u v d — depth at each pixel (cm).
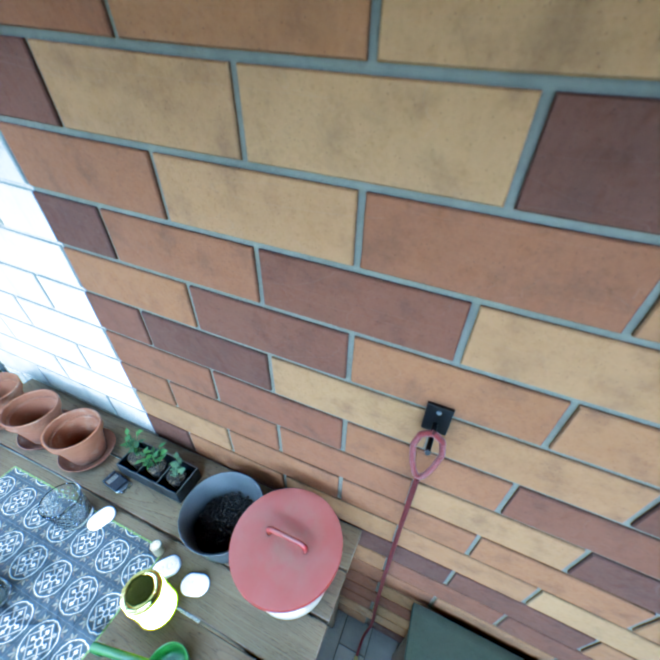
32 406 103.9
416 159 34.9
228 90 38.2
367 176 37.7
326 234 43.9
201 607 76.1
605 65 26.3
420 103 32.0
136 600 66.4
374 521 84.8
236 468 99.2
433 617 96.5
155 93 41.8
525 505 59.3
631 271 33.2
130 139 47.1
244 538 70.0
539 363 42.7
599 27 25.4
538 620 81.3
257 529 71.4
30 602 75.9
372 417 61.5
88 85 44.8
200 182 46.7
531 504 58.5
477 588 84.2
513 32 27.1
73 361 100.3
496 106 30.0
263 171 42.9
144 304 68.9
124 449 103.2
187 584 78.0
